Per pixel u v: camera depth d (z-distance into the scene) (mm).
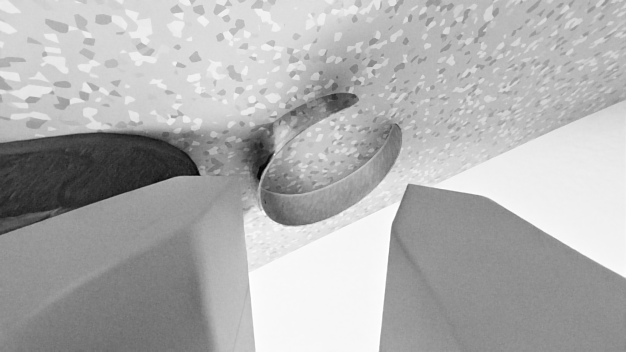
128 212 53
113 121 97
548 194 188
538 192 189
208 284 56
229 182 68
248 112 110
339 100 113
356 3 94
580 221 179
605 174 186
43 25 75
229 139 117
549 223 182
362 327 183
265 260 205
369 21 99
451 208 58
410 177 185
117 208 55
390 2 97
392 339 50
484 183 199
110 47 82
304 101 115
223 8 83
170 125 104
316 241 211
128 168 93
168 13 80
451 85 135
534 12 120
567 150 195
